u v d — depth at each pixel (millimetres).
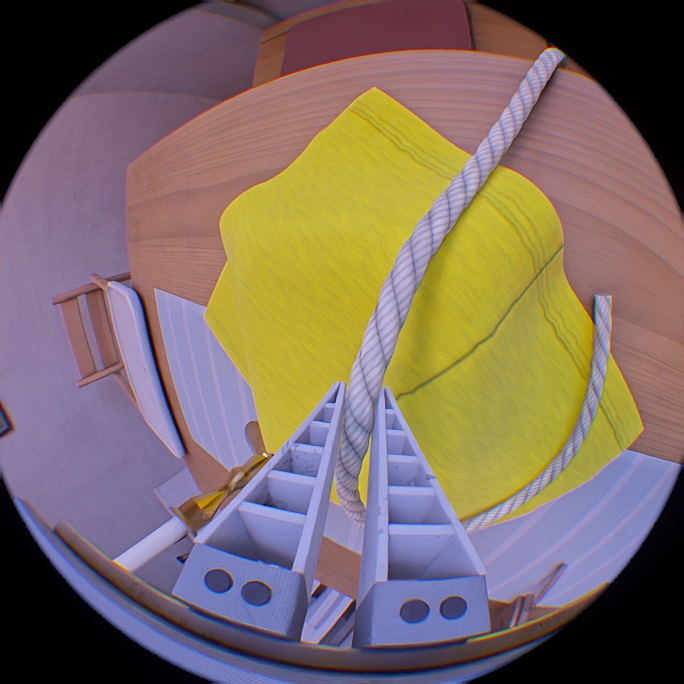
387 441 71
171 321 344
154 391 443
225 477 461
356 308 125
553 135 80
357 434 89
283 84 142
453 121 106
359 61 111
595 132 63
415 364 116
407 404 126
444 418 115
